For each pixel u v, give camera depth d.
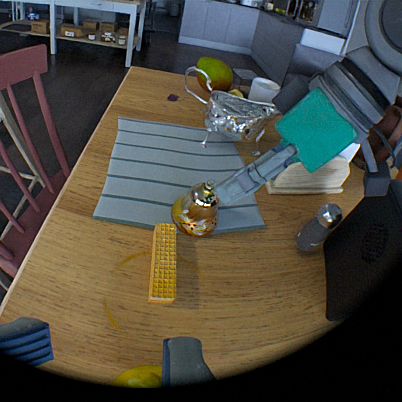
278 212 0.285
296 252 0.217
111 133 0.433
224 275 0.198
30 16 3.249
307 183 0.313
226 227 0.264
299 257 0.208
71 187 0.301
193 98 0.610
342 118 0.126
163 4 6.905
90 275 0.188
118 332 0.130
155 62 2.913
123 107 0.525
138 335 0.129
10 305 0.129
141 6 2.770
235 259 0.218
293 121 0.155
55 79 2.126
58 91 1.929
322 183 0.311
